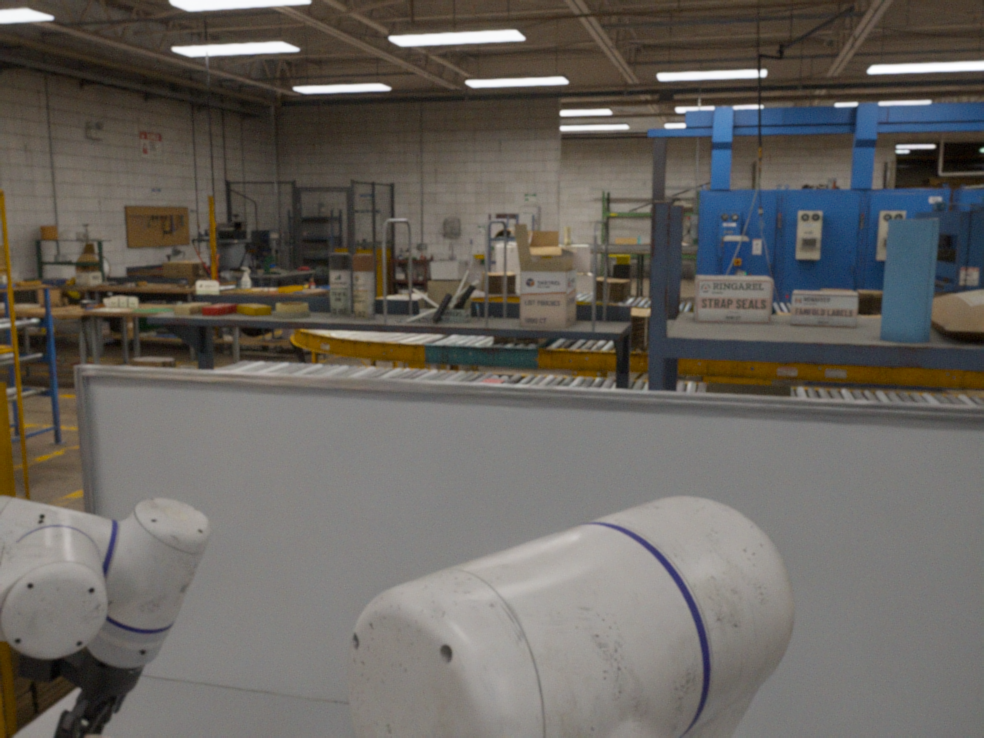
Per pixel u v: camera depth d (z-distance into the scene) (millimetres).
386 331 2651
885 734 1685
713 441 1673
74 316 8882
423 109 17950
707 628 491
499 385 1738
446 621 417
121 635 1100
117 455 1983
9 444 2406
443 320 2696
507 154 17662
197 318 2806
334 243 18891
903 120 13709
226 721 1876
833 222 14056
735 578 520
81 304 9441
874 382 5778
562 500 1760
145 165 14708
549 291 2555
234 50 11296
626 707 443
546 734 407
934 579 1620
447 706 414
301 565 1919
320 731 1840
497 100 17546
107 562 1065
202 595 1989
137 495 1988
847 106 13877
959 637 1625
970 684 1634
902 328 2065
